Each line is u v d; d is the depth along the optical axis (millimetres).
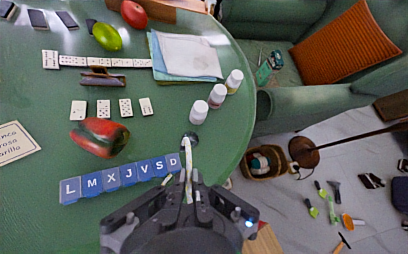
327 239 1173
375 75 699
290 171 1256
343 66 872
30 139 331
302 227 1156
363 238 1246
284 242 1089
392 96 1677
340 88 772
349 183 1392
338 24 906
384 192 1446
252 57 982
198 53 487
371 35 826
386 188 1467
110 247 119
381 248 1255
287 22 1030
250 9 886
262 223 548
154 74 427
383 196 1428
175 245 77
